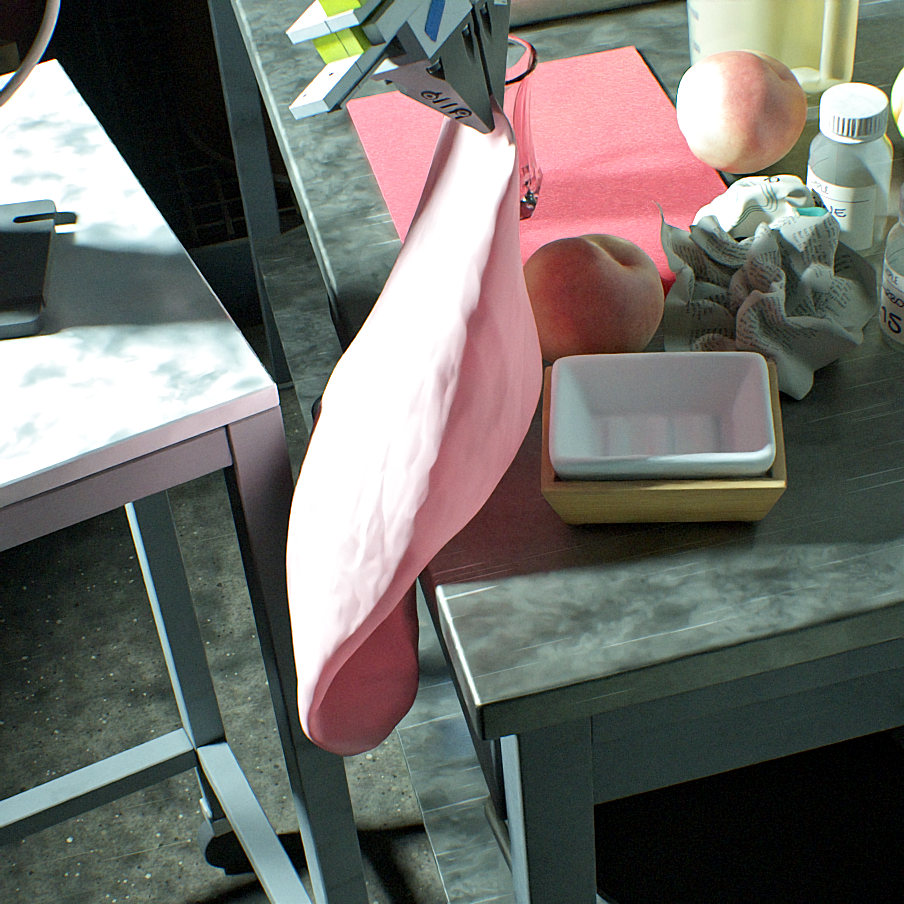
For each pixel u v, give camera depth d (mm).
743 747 1046
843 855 1592
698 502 952
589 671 904
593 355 1003
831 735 1060
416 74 828
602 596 940
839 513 970
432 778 1695
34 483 1007
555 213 1182
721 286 1111
